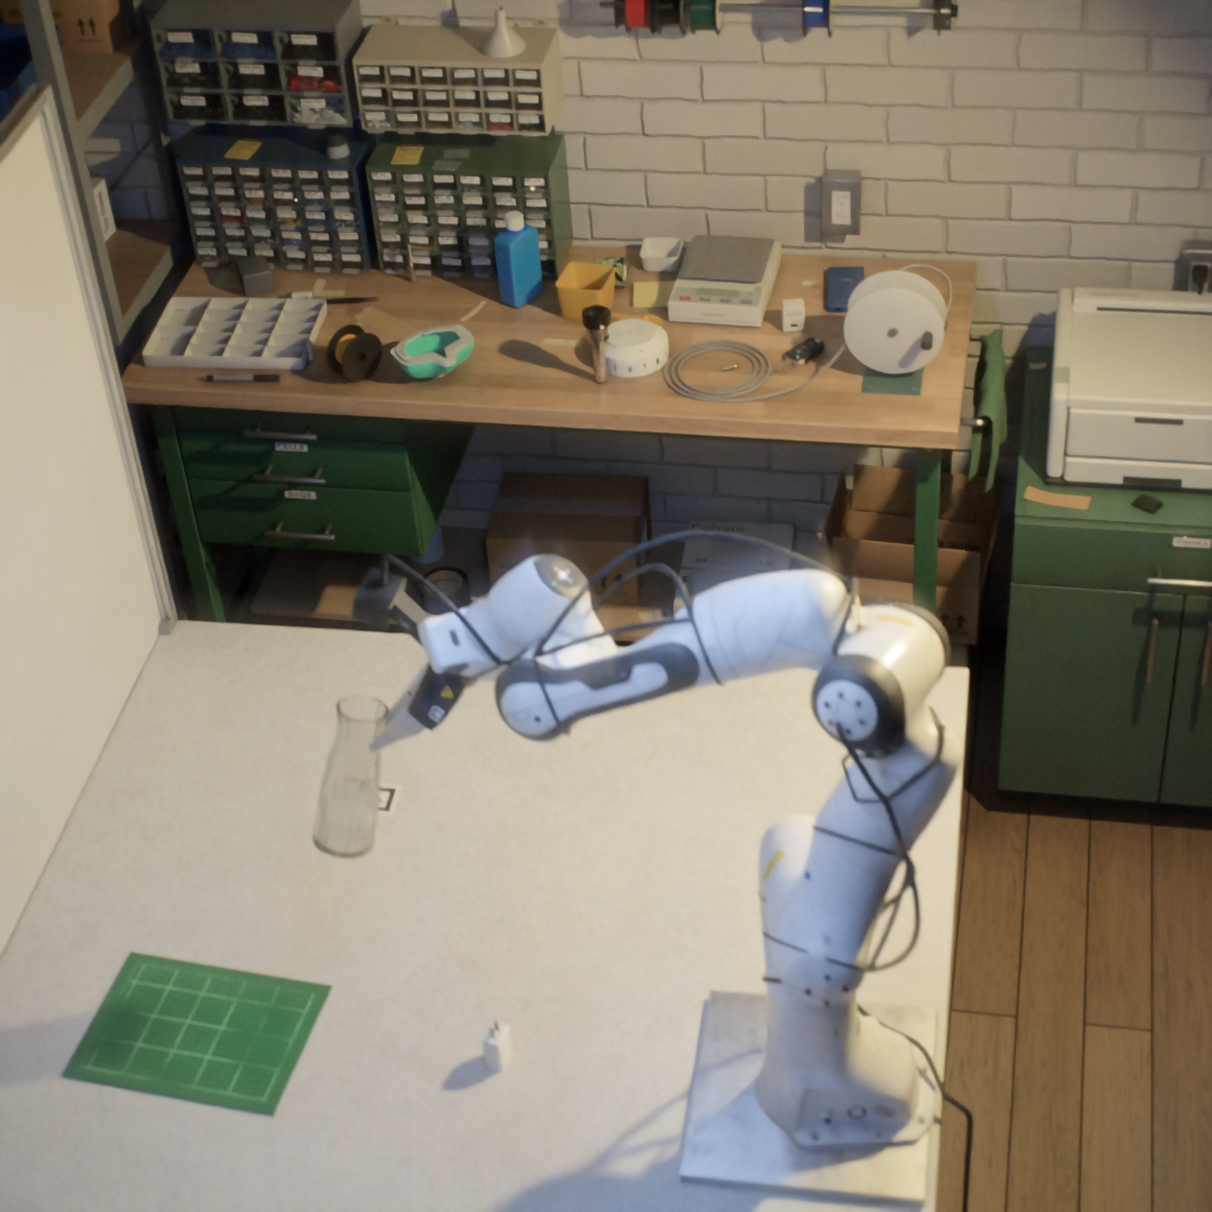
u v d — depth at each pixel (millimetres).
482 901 3120
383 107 4032
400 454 4050
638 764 3315
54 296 3154
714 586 4448
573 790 3281
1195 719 4017
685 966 3002
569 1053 2900
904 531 4457
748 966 2995
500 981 3004
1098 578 3861
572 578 2599
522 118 3988
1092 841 4207
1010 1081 3786
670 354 3965
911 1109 2744
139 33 4173
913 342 3788
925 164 4059
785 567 4483
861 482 4428
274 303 4161
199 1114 2863
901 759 2419
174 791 3337
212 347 4050
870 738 2365
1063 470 3874
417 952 3054
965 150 4026
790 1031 2671
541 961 3027
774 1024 2692
